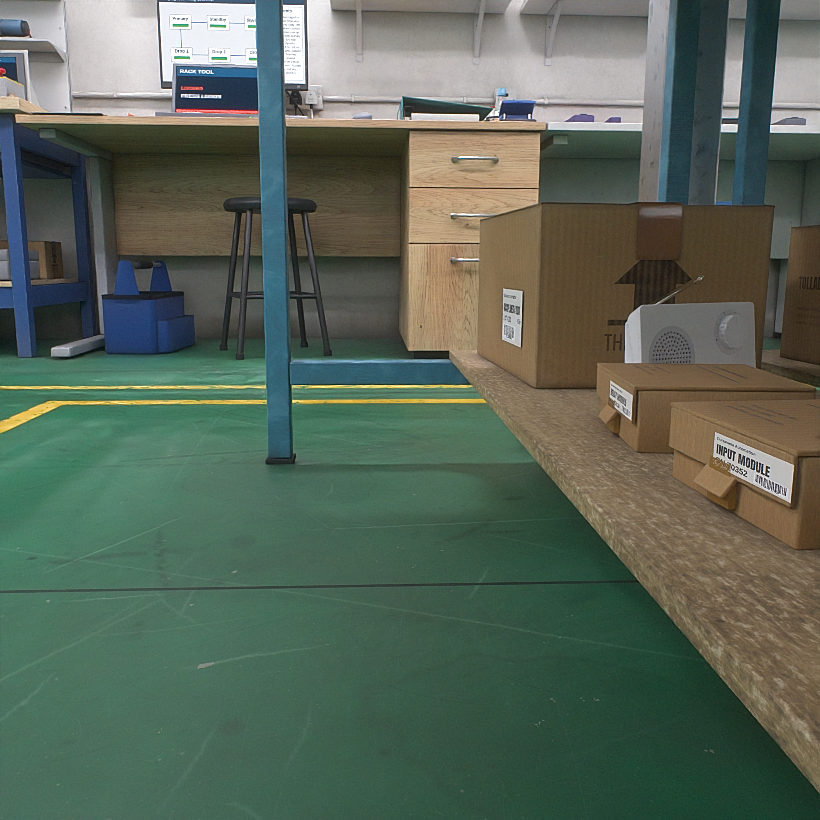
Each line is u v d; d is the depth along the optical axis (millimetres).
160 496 1067
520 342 923
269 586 772
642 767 497
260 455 1296
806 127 2481
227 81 2721
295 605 730
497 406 791
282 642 659
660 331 749
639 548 384
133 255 3218
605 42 3164
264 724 542
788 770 495
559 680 600
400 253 3111
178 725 540
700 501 460
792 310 1142
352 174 3047
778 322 3345
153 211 3034
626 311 862
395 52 3130
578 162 3083
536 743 521
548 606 730
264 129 1152
